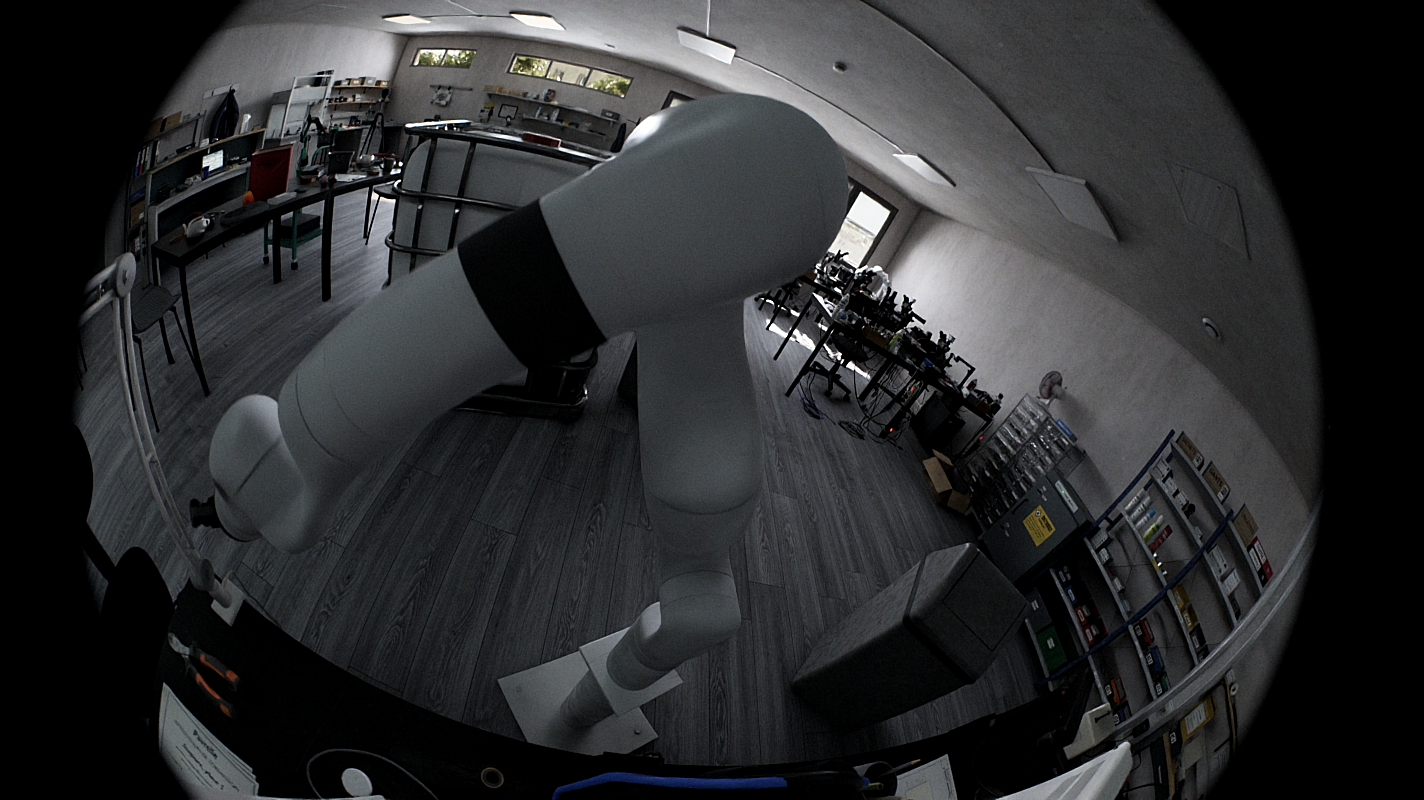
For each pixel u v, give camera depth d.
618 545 1.485
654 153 0.108
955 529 2.778
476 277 0.114
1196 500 1.064
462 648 0.925
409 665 0.795
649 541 1.564
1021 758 0.495
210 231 0.535
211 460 0.096
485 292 0.118
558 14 2.400
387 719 0.271
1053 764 0.266
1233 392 0.760
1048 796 0.103
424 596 0.977
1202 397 1.108
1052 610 2.047
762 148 0.112
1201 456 0.958
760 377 3.221
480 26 2.884
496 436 1.607
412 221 1.009
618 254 0.124
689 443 0.244
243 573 0.591
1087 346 2.381
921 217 5.432
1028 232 2.724
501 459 1.531
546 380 1.690
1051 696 0.457
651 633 0.445
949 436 3.719
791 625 1.511
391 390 0.127
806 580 1.744
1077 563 2.035
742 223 0.128
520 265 0.116
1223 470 0.837
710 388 0.240
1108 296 2.135
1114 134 0.615
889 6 0.929
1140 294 1.541
